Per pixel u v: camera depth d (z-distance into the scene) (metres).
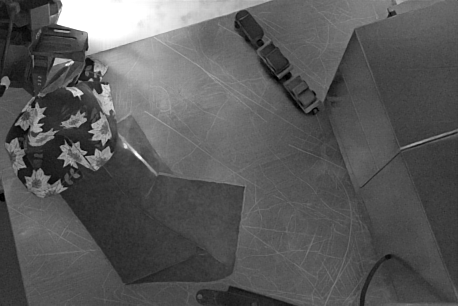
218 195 1.360
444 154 0.969
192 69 1.435
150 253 1.323
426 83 0.998
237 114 1.409
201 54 1.445
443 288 0.961
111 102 1.412
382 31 1.020
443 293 0.968
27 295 1.307
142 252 1.325
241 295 1.284
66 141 1.366
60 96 1.223
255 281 1.317
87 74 1.427
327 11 1.474
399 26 1.023
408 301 1.184
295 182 1.371
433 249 0.954
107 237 1.335
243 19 1.419
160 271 1.318
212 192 1.361
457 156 0.968
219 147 1.389
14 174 1.371
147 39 1.453
